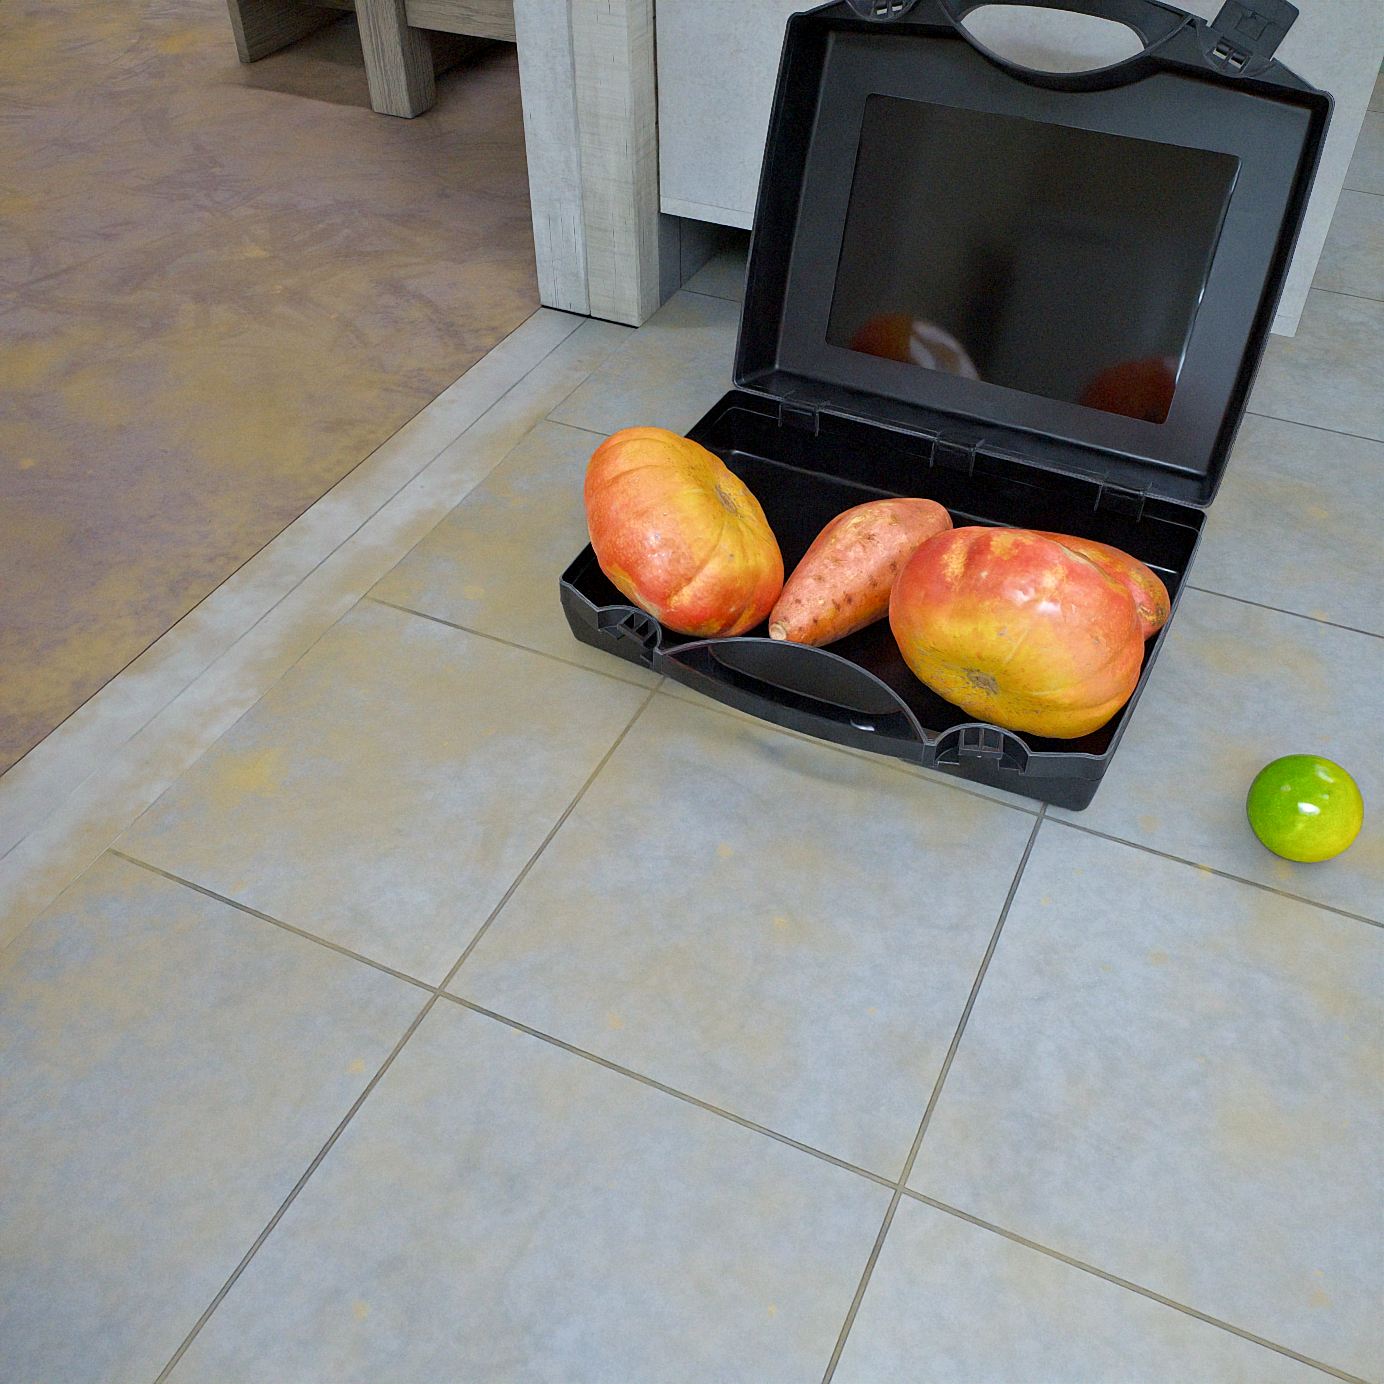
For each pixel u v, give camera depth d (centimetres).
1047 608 85.7
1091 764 89.2
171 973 84.9
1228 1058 79.8
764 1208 73.3
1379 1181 74.1
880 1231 72.3
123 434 130.8
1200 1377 66.7
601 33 125.9
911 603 91.3
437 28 181.5
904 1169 74.9
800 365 127.1
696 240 151.8
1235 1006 82.4
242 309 149.3
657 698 102.9
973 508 118.6
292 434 130.5
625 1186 74.3
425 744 99.5
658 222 141.9
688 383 136.8
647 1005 82.9
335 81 202.0
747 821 93.8
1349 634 107.7
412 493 123.1
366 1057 80.4
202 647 107.8
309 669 105.7
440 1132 76.8
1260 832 88.8
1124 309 112.6
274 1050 80.8
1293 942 85.9
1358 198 168.6
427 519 120.2
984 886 89.4
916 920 87.4
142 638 108.6
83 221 166.7
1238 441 128.3
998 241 115.0
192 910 88.5
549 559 115.7
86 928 87.5
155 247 161.1
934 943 86.1
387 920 87.8
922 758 90.9
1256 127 103.5
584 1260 71.3
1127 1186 74.0
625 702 102.6
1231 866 90.5
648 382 137.0
